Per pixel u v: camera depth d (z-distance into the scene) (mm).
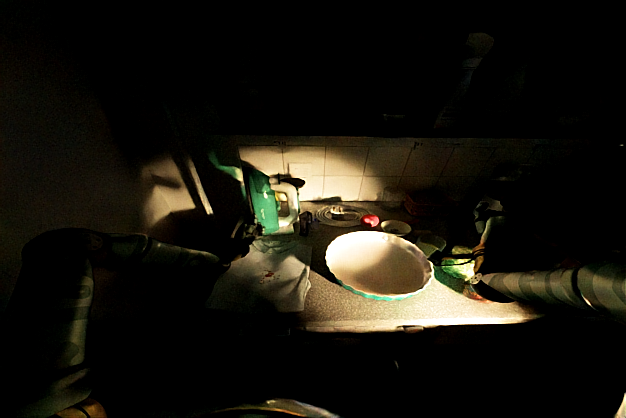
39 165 498
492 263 325
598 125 565
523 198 981
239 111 502
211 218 923
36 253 234
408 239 730
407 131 590
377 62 615
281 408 168
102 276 652
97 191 636
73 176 571
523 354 1022
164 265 355
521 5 540
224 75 628
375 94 672
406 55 513
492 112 538
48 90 516
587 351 855
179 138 682
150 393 935
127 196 743
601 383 1041
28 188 478
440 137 526
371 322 482
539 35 441
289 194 671
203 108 688
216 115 704
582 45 599
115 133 697
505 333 846
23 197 470
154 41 571
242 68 617
